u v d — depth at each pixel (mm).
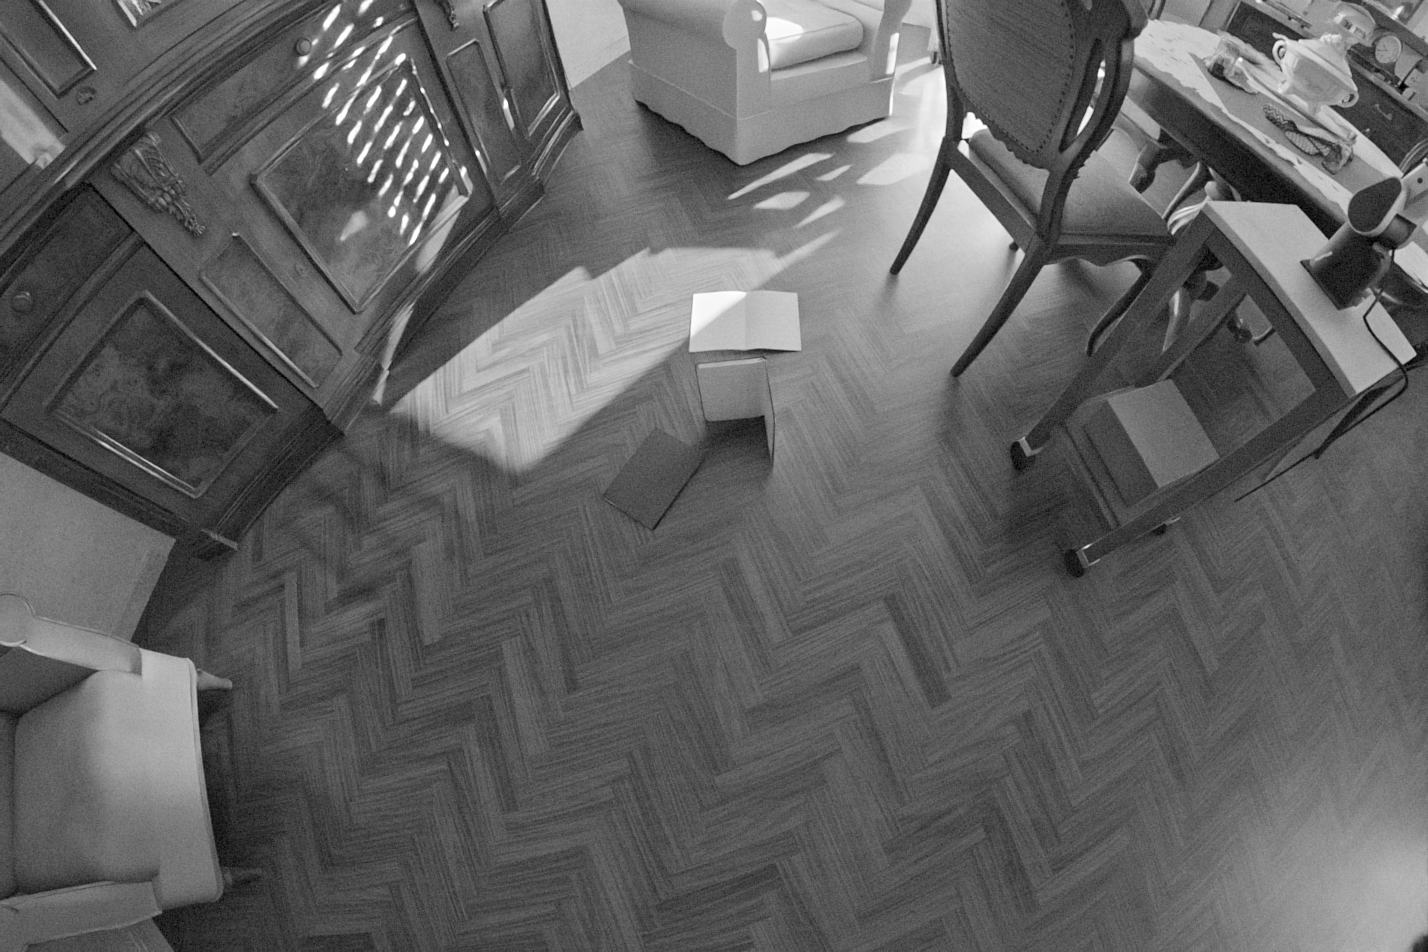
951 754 900
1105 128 570
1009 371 1274
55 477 571
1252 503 1096
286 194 818
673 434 1206
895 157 1706
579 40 1944
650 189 1627
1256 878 692
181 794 619
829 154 1708
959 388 1250
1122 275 1457
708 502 1133
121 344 603
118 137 394
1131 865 763
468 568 1075
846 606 1032
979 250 1478
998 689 948
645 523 1103
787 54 1404
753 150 1631
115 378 620
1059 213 796
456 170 1258
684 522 1114
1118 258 918
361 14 736
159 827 527
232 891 701
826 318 1349
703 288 1405
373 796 853
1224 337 1356
